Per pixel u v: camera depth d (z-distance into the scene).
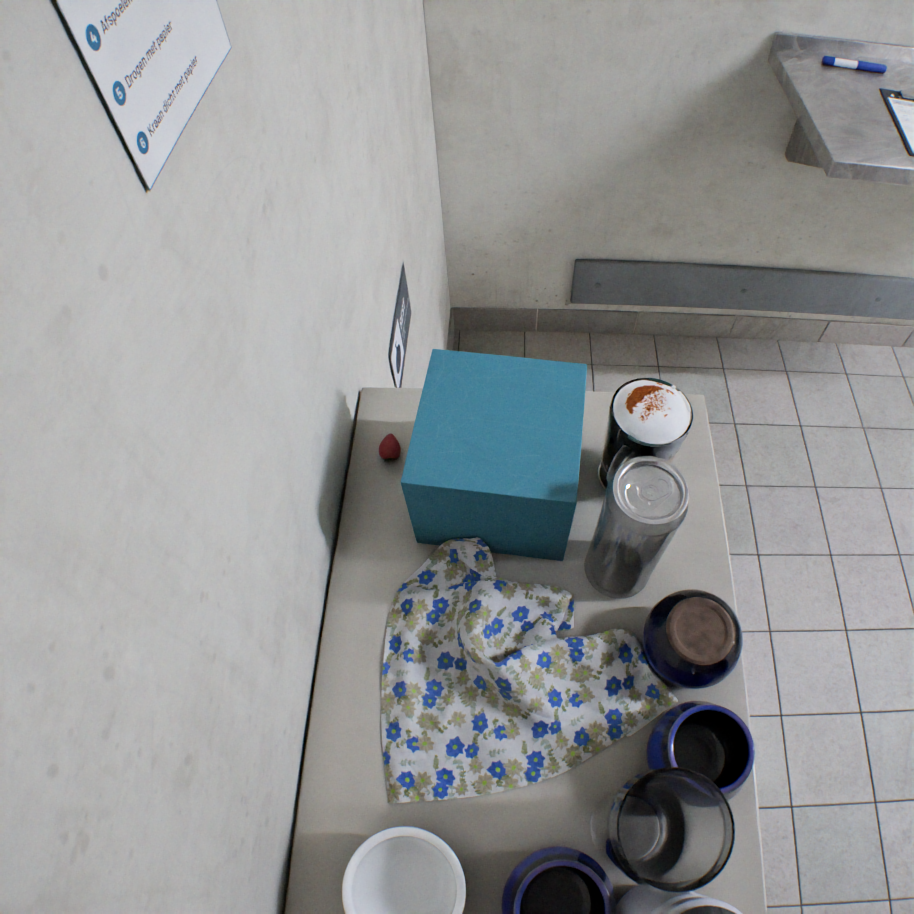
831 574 1.545
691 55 1.223
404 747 0.556
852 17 1.112
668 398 0.589
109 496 0.281
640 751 0.551
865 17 1.108
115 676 0.283
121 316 0.285
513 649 0.599
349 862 0.464
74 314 0.251
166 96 0.303
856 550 1.575
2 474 0.213
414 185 1.156
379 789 0.542
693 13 1.148
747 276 1.714
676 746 0.546
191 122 0.336
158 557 0.325
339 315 0.677
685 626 0.545
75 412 0.255
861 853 1.211
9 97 0.201
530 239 1.686
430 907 0.484
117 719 0.283
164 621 0.330
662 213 1.582
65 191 0.238
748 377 1.875
